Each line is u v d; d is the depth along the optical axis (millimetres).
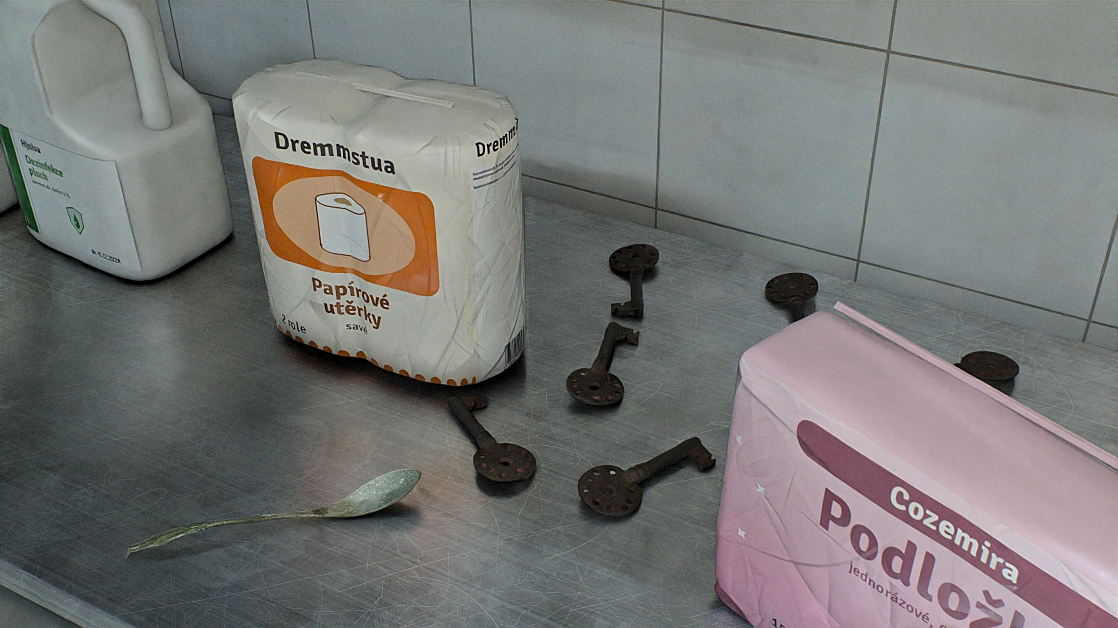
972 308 1074
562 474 880
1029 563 557
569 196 1229
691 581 795
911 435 610
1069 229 993
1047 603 556
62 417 938
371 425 927
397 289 913
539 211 1184
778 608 725
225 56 1364
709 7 1047
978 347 997
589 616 773
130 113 1046
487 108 873
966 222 1034
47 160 1057
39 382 974
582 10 1110
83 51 1020
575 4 1110
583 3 1106
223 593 791
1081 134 949
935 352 993
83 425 930
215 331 1028
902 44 981
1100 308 1015
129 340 1019
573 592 789
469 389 961
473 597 787
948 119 995
